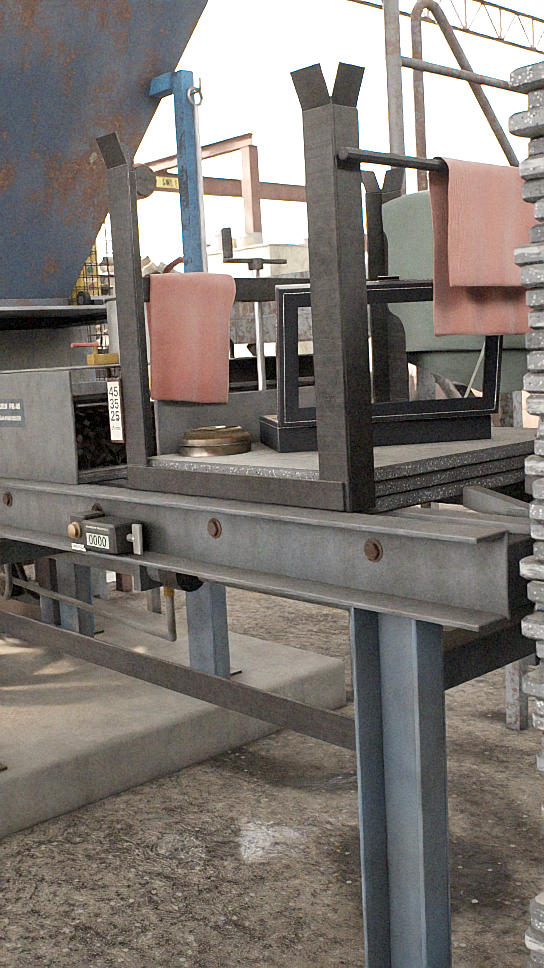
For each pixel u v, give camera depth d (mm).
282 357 1487
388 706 1258
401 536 1212
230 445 1577
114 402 1609
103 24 2427
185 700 2529
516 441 1553
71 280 2698
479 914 1740
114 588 4403
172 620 2114
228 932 1729
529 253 957
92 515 1631
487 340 1525
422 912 1198
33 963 1664
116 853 2031
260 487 1381
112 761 2297
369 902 1273
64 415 1708
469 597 1150
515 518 1239
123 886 1901
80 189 2592
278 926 1739
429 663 1173
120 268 1562
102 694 2607
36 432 1782
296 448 1564
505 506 1373
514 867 1890
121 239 1551
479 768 2344
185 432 1620
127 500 1528
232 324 2562
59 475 1744
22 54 2332
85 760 2249
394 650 1239
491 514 1391
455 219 1331
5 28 2279
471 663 1269
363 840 1258
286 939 1699
